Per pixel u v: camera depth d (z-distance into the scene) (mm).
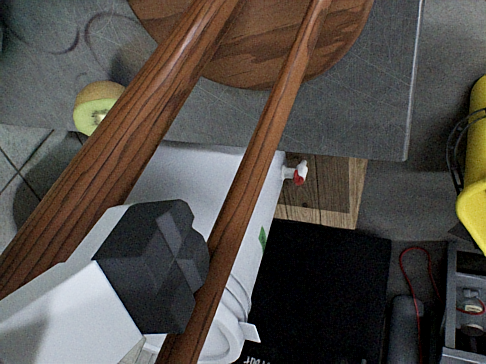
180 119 394
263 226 844
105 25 343
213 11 216
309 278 1715
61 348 69
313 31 163
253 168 120
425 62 1223
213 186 779
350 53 296
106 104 352
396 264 1945
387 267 1691
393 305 2108
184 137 410
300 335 1573
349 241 1794
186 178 775
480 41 1136
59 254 133
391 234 1806
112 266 71
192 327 93
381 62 294
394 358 1922
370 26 279
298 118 351
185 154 814
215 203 762
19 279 125
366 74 304
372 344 1509
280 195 1086
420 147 1441
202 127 393
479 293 1658
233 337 705
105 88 352
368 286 1651
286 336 1579
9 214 780
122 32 343
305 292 1679
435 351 2003
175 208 79
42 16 356
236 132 384
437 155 1443
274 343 1570
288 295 1683
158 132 174
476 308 1676
